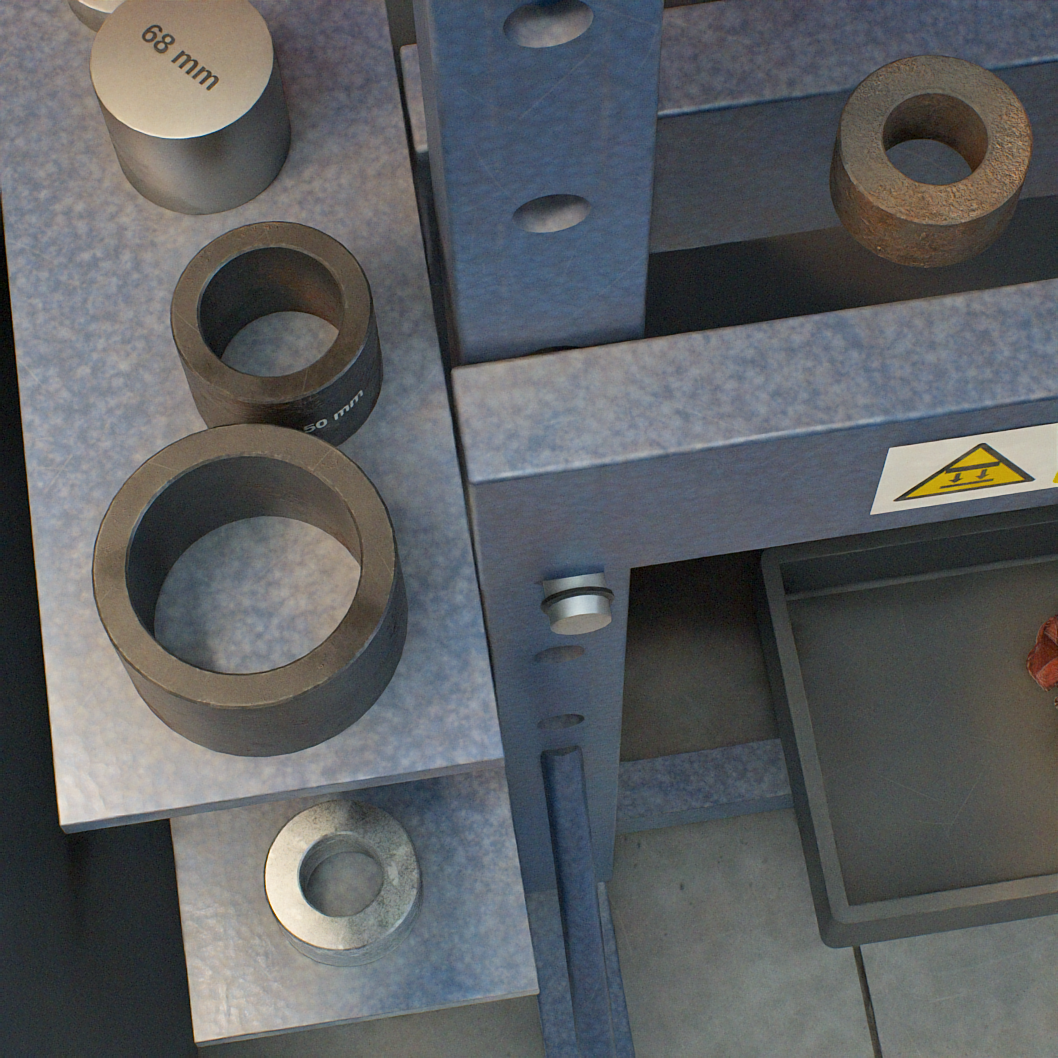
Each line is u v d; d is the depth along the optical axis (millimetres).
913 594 1802
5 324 1372
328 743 921
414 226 993
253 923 1233
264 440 897
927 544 1752
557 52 781
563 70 791
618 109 818
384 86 1015
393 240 991
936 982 1838
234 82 948
